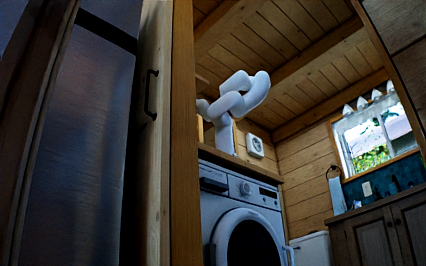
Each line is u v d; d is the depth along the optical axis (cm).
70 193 75.0
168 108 107.0
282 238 138.9
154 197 91.7
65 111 82.9
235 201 125.4
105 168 85.7
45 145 74.8
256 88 151.5
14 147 17.2
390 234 172.6
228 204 121.6
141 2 129.7
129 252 96.4
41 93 20.3
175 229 90.3
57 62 24.3
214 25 191.8
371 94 253.9
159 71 116.0
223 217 113.9
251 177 146.3
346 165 266.8
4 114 18.6
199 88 150.9
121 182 88.0
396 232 169.9
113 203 83.2
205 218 109.7
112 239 78.6
